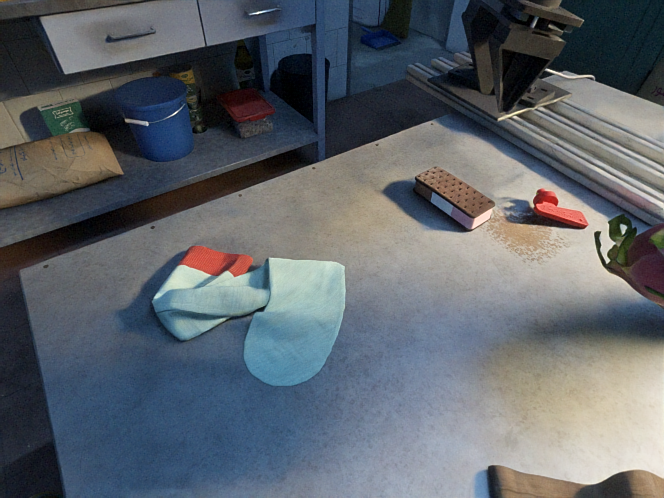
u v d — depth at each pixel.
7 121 1.748
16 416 1.208
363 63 3.022
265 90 2.229
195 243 0.560
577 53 2.559
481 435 0.385
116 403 0.405
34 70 1.699
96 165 1.585
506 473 0.354
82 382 0.420
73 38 1.202
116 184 1.650
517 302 0.493
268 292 0.474
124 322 0.470
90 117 1.907
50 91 1.768
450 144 0.739
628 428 0.392
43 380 0.422
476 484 0.357
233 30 1.430
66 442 0.380
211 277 0.514
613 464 0.370
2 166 1.512
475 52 0.488
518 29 0.406
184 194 1.934
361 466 0.366
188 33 1.358
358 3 3.487
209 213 0.603
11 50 1.626
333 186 0.651
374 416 0.396
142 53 1.318
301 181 0.660
